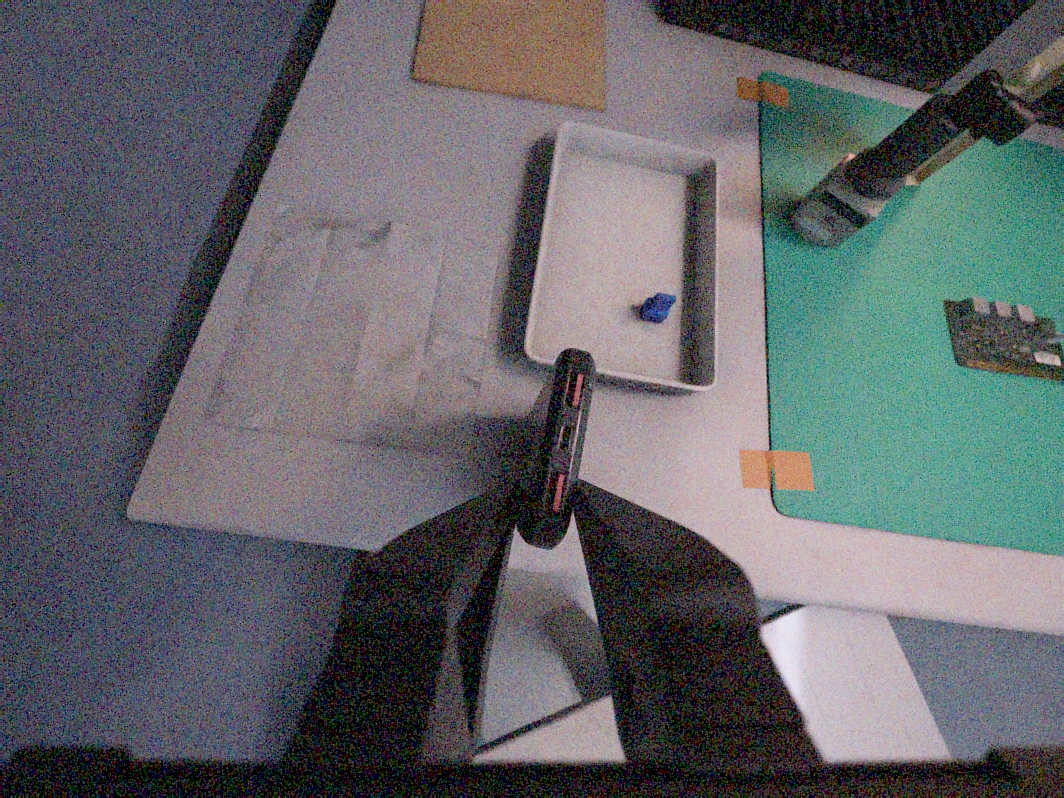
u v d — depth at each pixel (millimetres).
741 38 368
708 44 366
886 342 299
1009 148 382
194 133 308
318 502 220
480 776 51
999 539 268
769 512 254
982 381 302
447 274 267
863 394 284
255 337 238
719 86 353
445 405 243
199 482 215
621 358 264
